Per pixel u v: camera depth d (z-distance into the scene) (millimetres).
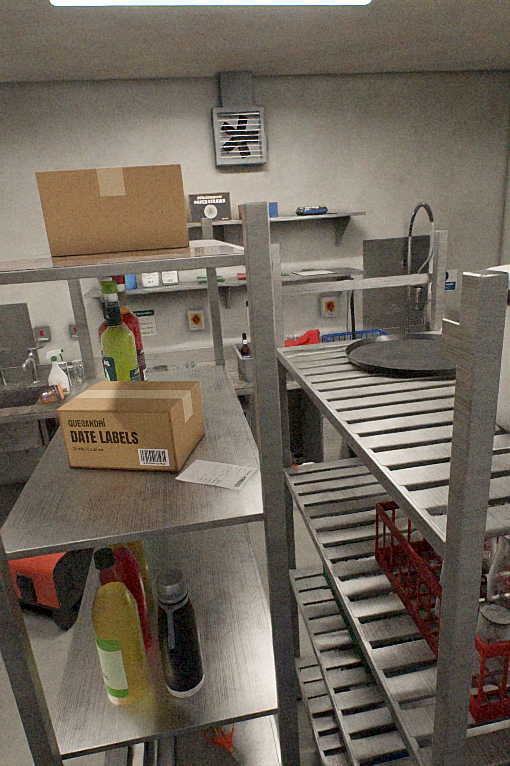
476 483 493
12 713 1906
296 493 1408
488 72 3070
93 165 2845
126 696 862
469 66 2948
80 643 1016
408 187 3198
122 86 2753
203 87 2823
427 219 3284
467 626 551
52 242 899
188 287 2851
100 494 811
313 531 1232
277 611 750
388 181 3164
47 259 812
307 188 3090
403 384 1055
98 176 878
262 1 1761
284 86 2894
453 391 995
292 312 3315
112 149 2838
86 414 865
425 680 819
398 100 3027
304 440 3462
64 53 2288
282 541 713
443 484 676
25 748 1772
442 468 701
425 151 3148
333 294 3327
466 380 466
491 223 3370
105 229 907
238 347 3097
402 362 1195
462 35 2413
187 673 863
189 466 884
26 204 2846
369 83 2970
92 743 815
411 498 633
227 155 2935
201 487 812
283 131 2967
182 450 884
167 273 2907
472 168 3233
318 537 1206
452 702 585
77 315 1403
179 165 894
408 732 740
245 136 2881
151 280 2902
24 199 2836
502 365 769
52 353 2721
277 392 642
